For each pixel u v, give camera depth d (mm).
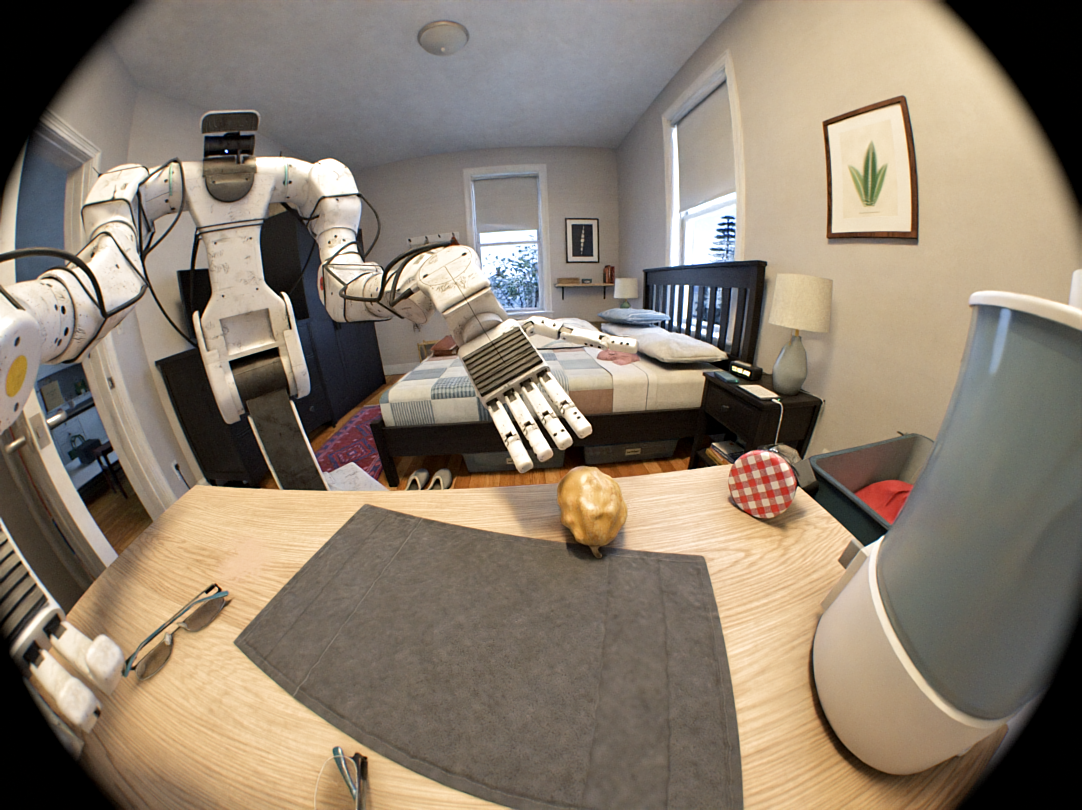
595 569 231
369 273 469
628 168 2649
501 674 155
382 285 359
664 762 96
